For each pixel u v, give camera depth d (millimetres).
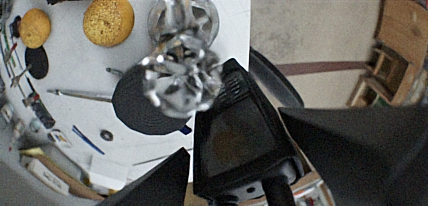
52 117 208
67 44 144
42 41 103
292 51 1279
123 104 174
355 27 1168
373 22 1124
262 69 355
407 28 619
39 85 155
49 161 195
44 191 219
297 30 1142
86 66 179
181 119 212
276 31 1125
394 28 839
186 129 303
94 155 321
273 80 356
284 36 1166
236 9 184
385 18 923
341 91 1866
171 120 208
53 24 111
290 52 1283
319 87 1686
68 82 182
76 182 273
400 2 544
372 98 1836
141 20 166
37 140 231
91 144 282
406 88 880
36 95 106
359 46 1361
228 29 202
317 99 1835
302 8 1005
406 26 624
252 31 1096
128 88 161
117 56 188
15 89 119
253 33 1109
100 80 202
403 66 1050
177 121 212
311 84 1618
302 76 1506
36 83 149
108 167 332
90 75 191
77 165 342
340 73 1607
